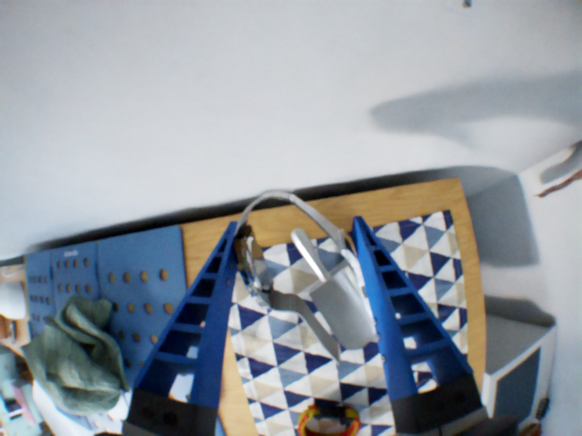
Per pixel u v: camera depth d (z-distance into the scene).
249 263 0.096
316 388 0.234
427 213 0.278
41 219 0.200
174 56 0.078
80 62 0.056
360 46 0.091
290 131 0.166
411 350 0.052
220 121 0.137
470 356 0.224
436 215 0.275
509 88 0.113
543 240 0.376
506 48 0.075
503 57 0.083
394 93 0.132
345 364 0.240
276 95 0.123
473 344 0.229
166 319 0.260
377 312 0.074
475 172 0.373
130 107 0.099
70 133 0.094
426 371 0.227
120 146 0.129
